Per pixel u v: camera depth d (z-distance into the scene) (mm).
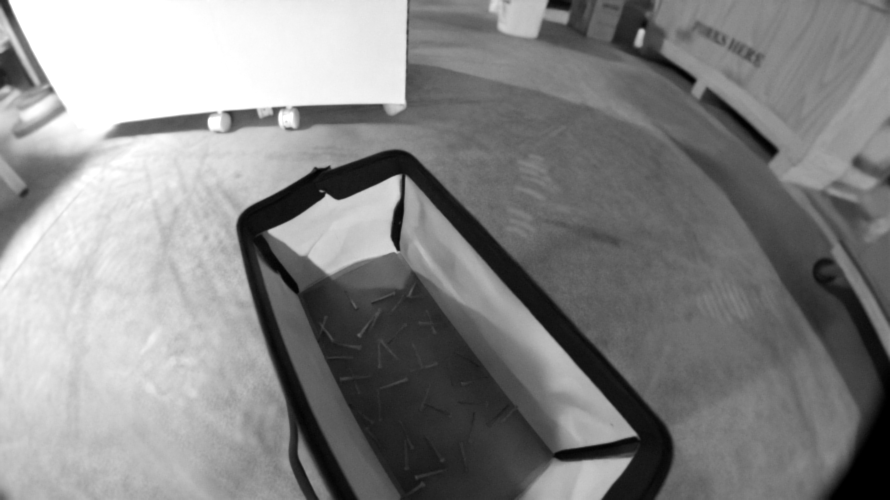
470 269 292
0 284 302
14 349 232
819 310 318
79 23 419
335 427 209
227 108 663
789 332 306
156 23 476
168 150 664
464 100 873
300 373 220
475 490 232
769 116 748
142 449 215
